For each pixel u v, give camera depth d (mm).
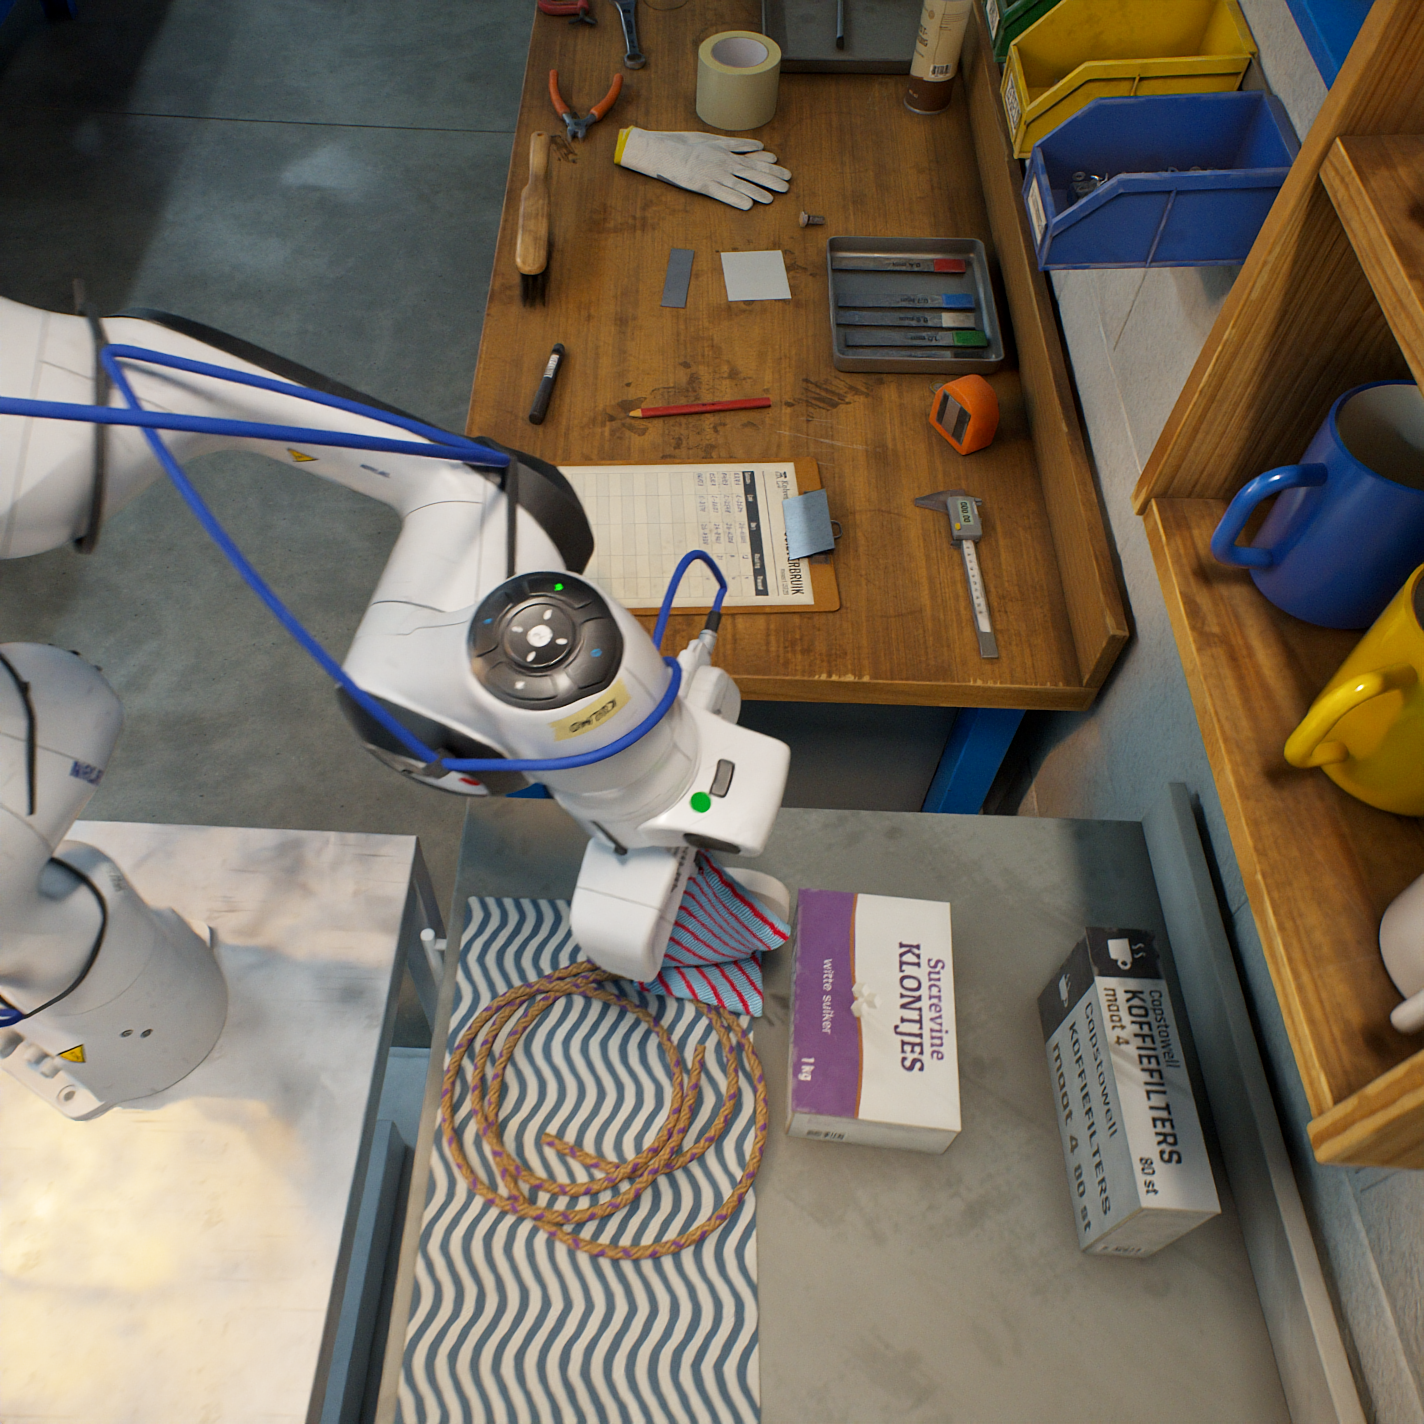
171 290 2886
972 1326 810
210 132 3263
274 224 3040
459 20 3614
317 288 2901
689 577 1246
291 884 1121
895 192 1643
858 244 1551
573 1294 816
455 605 591
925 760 1446
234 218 3051
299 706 2206
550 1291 817
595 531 1281
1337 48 826
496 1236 836
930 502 1310
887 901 923
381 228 3039
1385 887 544
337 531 2455
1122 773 1141
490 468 611
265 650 2279
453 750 579
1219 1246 841
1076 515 1211
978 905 983
